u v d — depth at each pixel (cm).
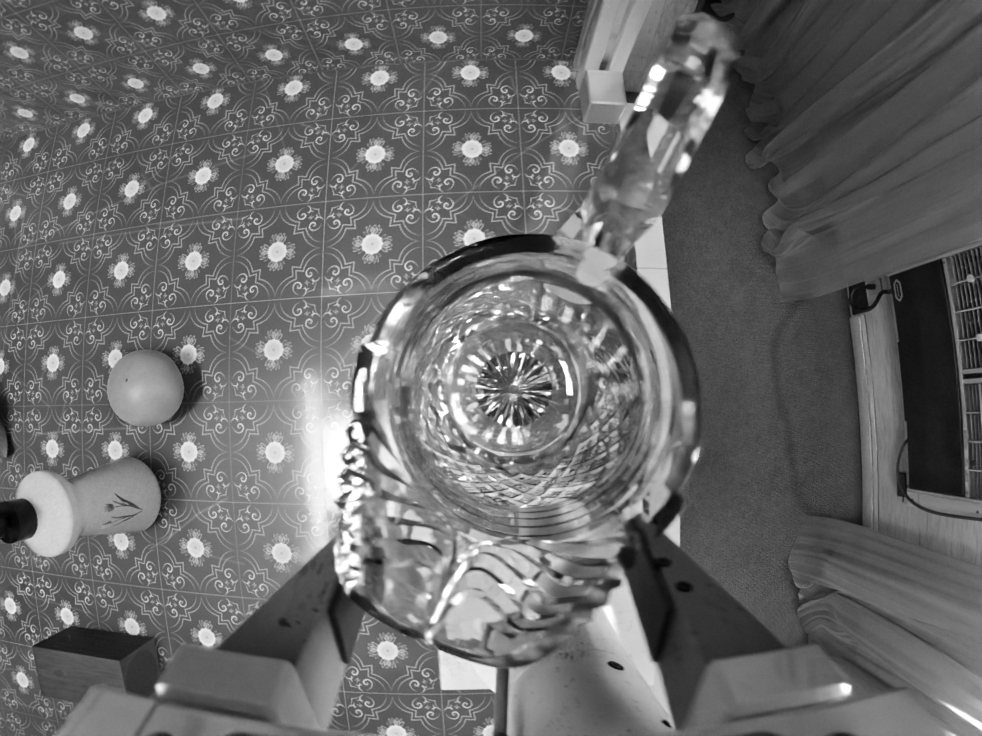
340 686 39.2
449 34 39.8
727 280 136.4
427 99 43.4
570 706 16.8
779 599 129.8
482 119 43.3
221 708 6.2
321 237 42.2
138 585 39.3
